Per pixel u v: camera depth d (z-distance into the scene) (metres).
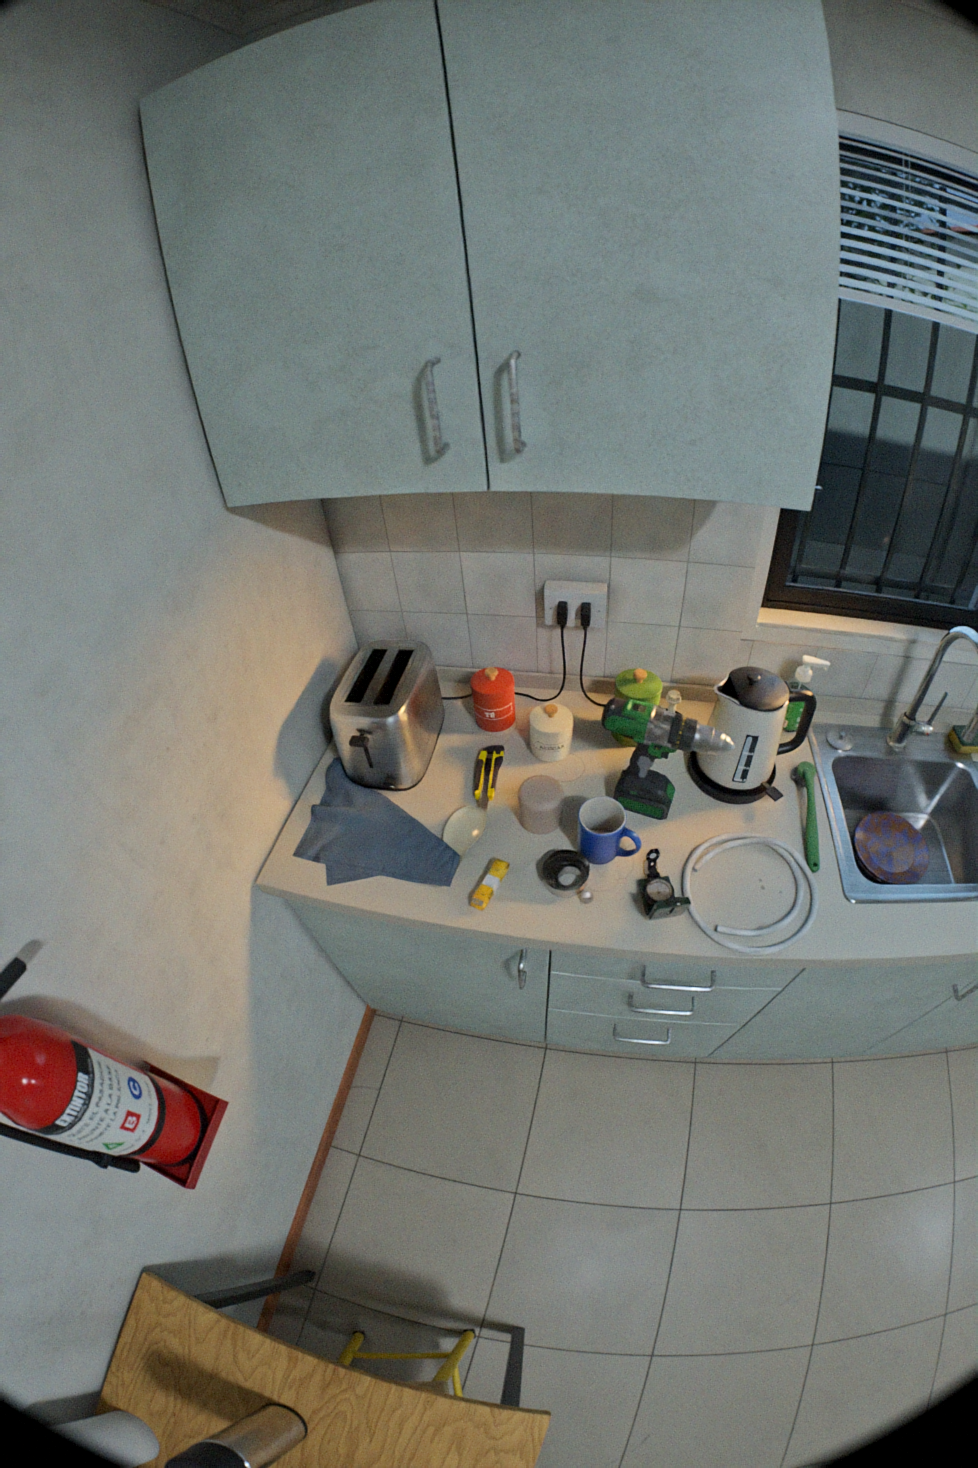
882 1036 0.997
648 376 0.527
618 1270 0.882
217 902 0.836
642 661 1.159
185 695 0.750
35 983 0.467
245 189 0.439
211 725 0.815
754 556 0.937
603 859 0.886
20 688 0.471
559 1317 0.796
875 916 0.733
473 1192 1.103
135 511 0.609
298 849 0.981
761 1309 0.698
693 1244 0.901
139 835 0.664
